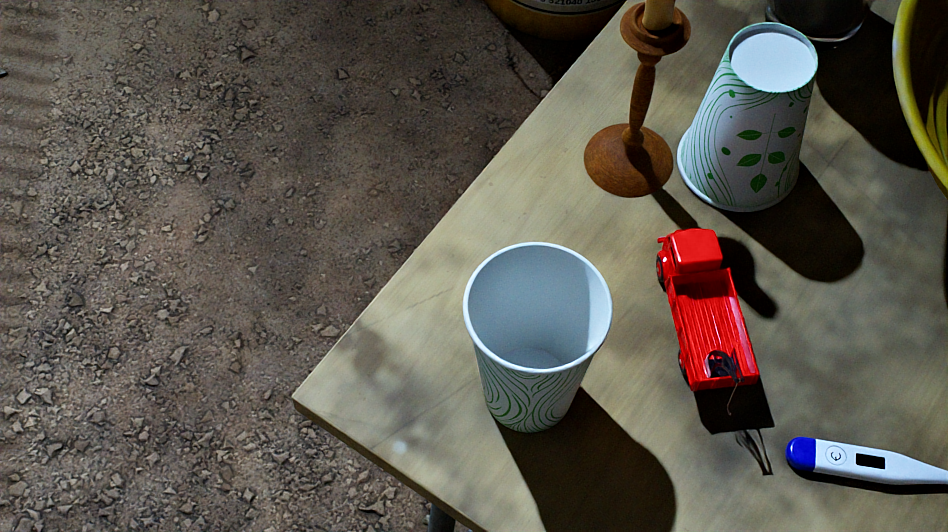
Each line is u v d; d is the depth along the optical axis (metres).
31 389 1.677
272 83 1.926
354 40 1.968
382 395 0.802
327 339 1.716
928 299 0.840
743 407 0.801
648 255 0.854
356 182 1.840
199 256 1.777
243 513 1.598
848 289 0.843
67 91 1.913
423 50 1.961
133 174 1.842
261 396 1.674
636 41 0.768
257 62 1.945
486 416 0.795
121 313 1.732
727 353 0.797
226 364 1.696
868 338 0.826
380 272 1.768
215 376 1.688
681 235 0.814
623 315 0.831
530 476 0.777
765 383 0.809
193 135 1.877
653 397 0.803
